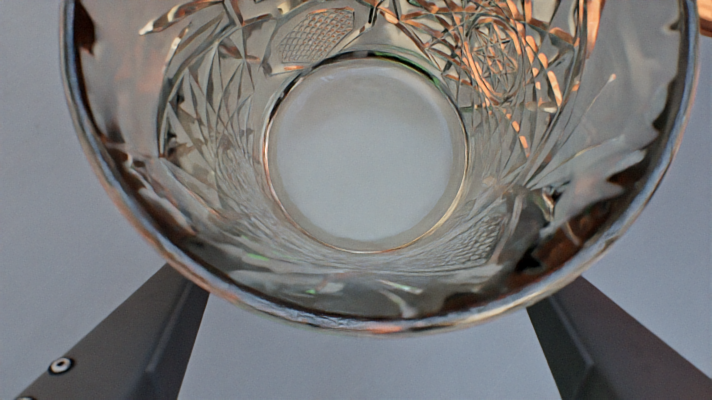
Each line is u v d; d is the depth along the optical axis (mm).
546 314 89
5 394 321
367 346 335
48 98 420
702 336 337
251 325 341
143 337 78
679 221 374
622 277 355
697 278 355
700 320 342
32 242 365
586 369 74
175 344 82
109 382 69
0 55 440
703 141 404
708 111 416
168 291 89
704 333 338
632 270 357
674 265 359
